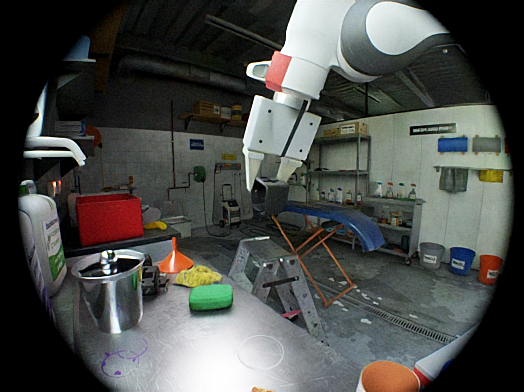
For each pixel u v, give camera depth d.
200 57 4.217
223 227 4.657
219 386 0.307
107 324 0.390
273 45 3.401
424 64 4.303
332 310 1.852
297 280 1.198
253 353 0.379
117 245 0.968
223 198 4.608
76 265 0.408
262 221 5.196
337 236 3.617
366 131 3.337
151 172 3.890
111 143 3.409
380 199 2.876
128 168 3.629
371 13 0.208
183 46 3.963
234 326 0.454
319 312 1.831
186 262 0.734
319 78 0.329
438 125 2.607
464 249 2.434
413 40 0.214
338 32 0.302
